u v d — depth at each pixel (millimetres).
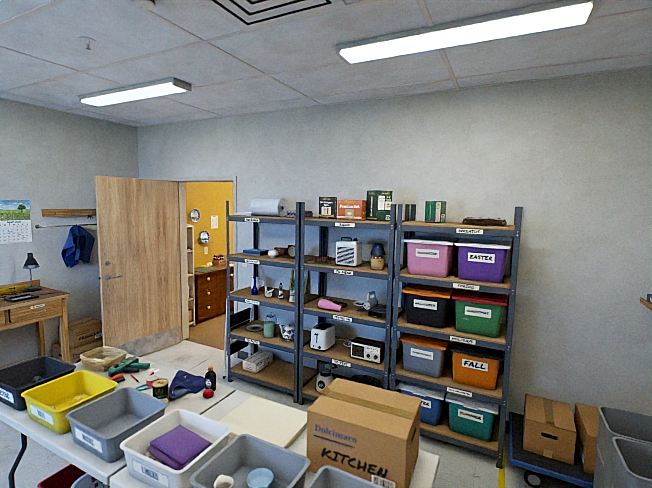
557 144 2571
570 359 2649
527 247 2713
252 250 3494
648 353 2439
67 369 2065
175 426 1635
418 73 2509
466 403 2595
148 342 4176
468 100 2811
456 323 2609
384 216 2863
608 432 1812
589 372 2602
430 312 2676
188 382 2083
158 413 1640
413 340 2749
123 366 2241
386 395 1551
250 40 2042
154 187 4098
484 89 2753
